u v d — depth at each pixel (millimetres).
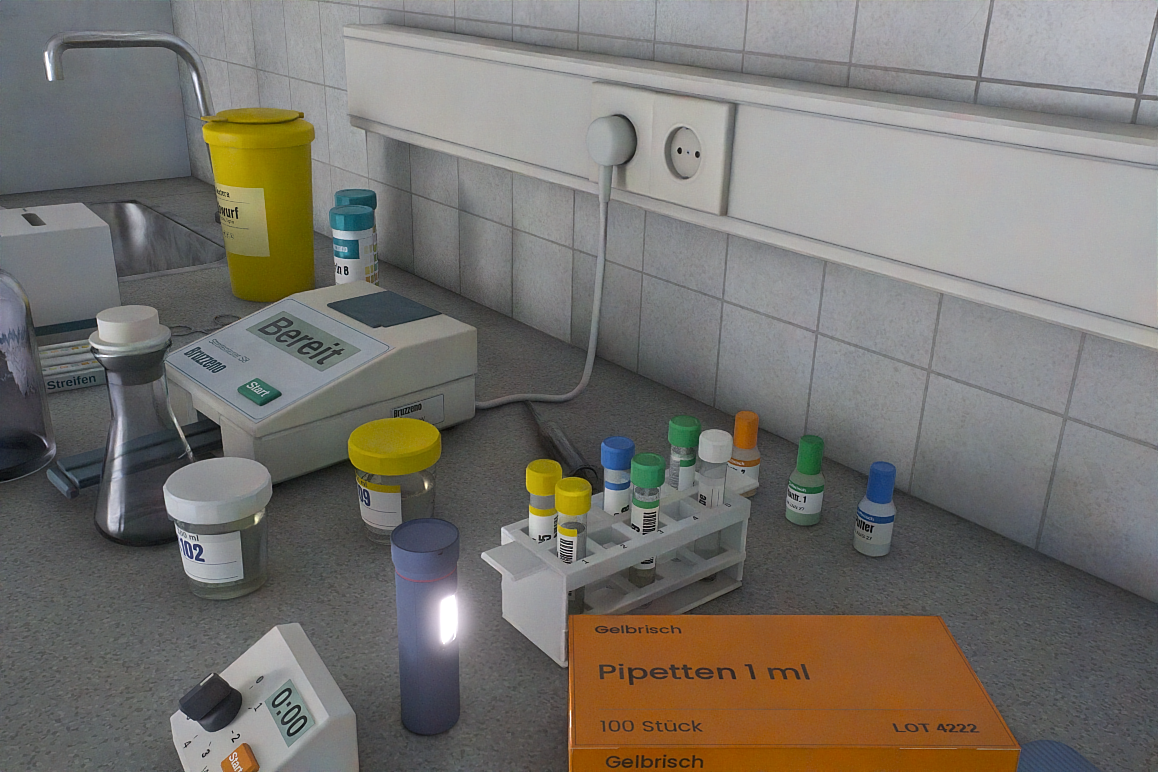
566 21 966
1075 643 627
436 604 508
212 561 627
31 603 634
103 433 850
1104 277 591
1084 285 600
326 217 1426
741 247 865
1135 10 600
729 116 763
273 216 1129
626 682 483
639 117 829
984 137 625
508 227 1109
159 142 1722
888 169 679
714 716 462
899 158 672
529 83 940
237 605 637
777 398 872
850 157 699
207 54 1602
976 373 726
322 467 788
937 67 698
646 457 605
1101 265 590
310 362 803
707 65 848
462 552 699
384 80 1126
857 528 709
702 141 783
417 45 1063
